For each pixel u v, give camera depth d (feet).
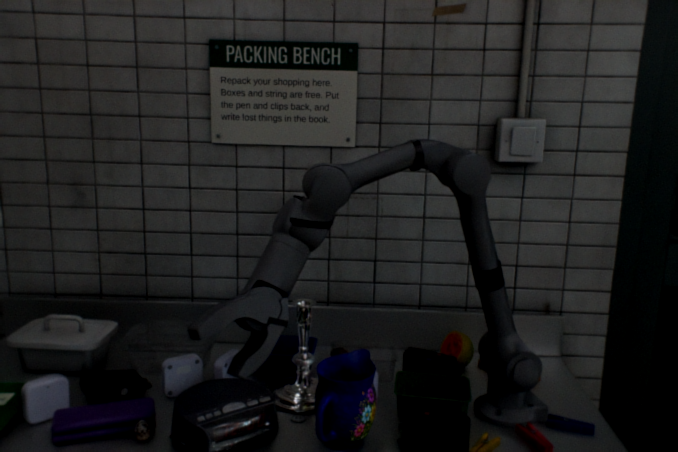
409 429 3.453
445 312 4.683
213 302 4.778
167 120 4.588
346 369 3.656
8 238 4.821
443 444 3.391
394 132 4.533
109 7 4.448
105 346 4.441
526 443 3.589
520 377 3.642
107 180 4.698
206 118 4.572
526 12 4.299
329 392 3.408
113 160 4.665
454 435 3.368
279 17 4.409
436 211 4.636
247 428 3.499
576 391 4.201
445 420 3.388
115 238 4.786
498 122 4.426
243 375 3.058
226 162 4.631
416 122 4.512
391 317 4.708
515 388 3.671
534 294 4.731
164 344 4.768
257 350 3.076
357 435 3.445
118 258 4.817
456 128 4.509
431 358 4.150
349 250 4.726
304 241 3.312
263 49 4.440
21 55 4.542
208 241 4.759
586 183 4.548
